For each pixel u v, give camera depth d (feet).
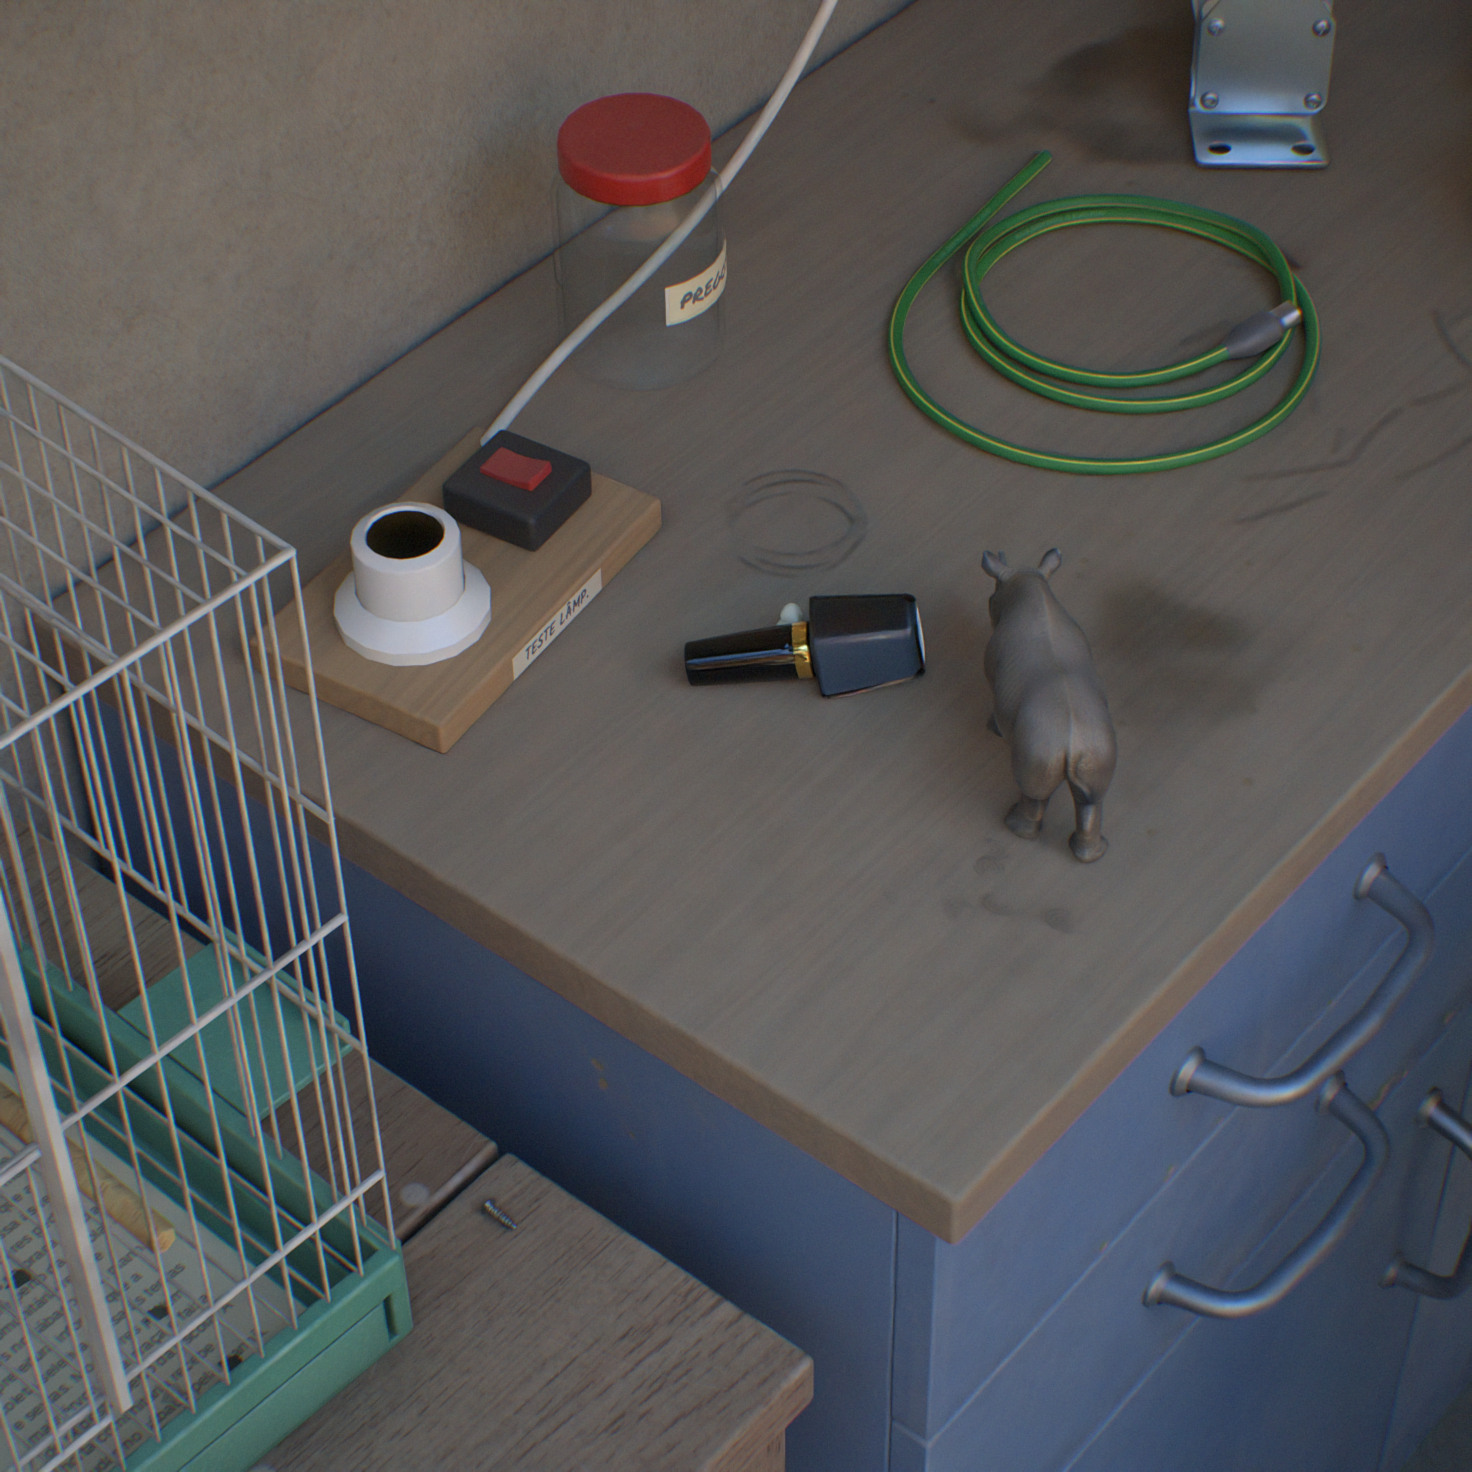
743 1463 3.511
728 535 4.211
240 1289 3.249
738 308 4.556
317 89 4.128
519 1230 3.664
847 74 4.975
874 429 4.361
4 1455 3.418
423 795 3.881
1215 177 4.769
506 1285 3.610
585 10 4.494
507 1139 4.121
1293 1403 5.157
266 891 4.176
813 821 3.842
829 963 3.682
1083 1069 3.569
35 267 3.874
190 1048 3.647
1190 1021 3.896
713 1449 3.454
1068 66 4.984
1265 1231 4.573
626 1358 3.538
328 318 4.355
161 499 2.873
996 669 3.830
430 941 3.953
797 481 4.286
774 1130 3.606
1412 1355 5.678
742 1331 3.562
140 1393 3.473
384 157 4.294
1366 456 4.309
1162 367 4.449
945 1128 3.510
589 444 4.347
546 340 4.510
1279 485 4.268
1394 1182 5.024
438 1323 3.574
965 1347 3.789
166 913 4.421
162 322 4.098
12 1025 2.754
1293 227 4.678
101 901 4.032
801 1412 4.011
